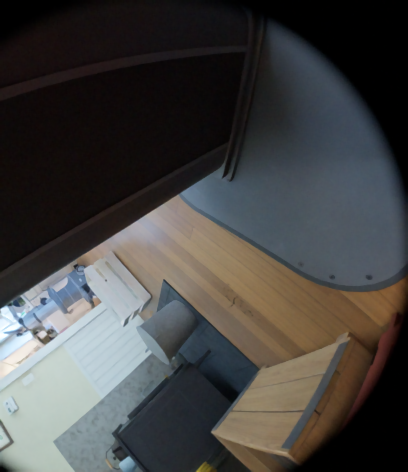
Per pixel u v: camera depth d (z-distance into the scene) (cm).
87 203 19.4
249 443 58.1
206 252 92.1
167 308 134.0
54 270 21.3
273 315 82.0
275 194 31.1
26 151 13.5
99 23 11.8
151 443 111.0
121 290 170.2
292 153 26.3
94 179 18.5
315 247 30.6
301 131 24.1
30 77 11.3
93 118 15.4
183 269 114.0
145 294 171.6
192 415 119.9
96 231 22.1
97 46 12.6
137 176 21.7
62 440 169.4
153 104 18.2
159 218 104.6
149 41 14.6
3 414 177.8
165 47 15.7
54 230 18.5
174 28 15.1
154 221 109.5
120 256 177.5
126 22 12.7
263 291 79.4
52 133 14.0
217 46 18.9
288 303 73.1
